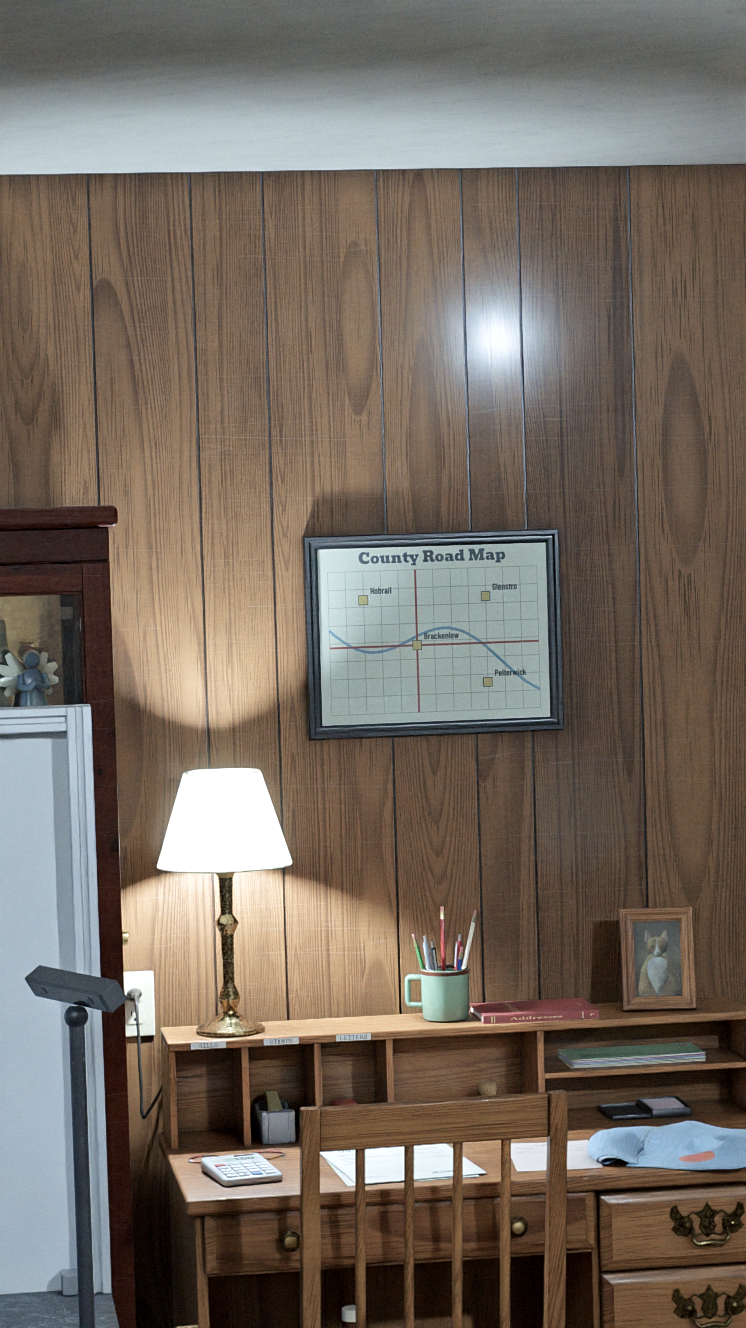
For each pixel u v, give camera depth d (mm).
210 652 5451
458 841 5533
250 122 4747
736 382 5570
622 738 5569
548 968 5569
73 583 5023
